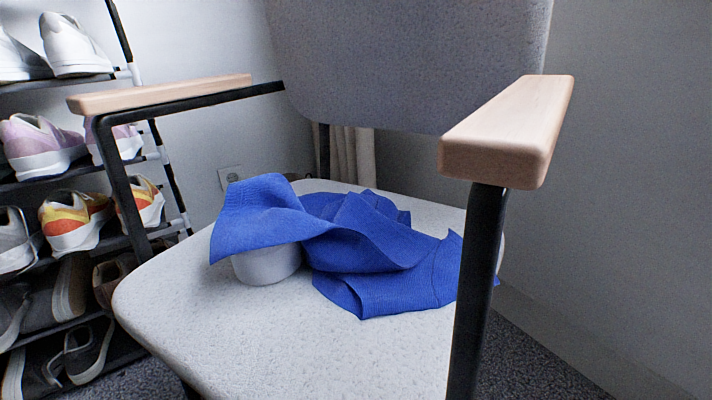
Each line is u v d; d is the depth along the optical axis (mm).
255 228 393
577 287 704
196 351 343
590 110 585
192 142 1039
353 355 315
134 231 495
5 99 790
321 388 293
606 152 583
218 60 997
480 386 734
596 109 577
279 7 573
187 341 355
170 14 898
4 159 638
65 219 628
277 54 631
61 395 785
